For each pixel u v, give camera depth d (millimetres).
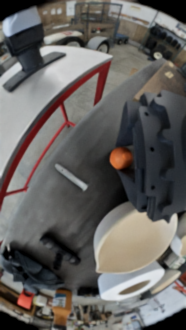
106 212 139
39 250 124
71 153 141
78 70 151
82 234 133
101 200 139
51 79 145
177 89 157
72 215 135
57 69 149
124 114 70
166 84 152
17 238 122
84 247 131
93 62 157
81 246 131
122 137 91
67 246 129
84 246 132
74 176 129
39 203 132
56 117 1015
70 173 129
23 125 135
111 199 140
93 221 136
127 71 1171
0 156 129
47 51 155
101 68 191
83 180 139
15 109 136
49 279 89
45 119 171
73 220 134
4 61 336
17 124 135
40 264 112
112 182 142
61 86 145
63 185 137
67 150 141
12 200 910
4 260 76
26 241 123
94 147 144
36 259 120
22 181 940
